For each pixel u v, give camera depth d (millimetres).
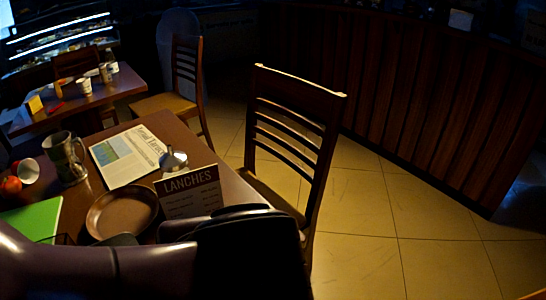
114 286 67
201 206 441
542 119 872
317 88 764
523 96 933
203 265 91
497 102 1071
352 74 1875
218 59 3862
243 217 98
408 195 1580
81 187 620
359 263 1205
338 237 1352
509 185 1119
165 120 922
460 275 1050
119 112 2769
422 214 1432
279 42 2444
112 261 71
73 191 606
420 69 1412
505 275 977
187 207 428
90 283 64
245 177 1095
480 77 1112
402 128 1696
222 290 85
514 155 1058
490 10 2026
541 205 1323
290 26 2210
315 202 860
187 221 184
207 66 3862
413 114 1568
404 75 1523
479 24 2207
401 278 1102
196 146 773
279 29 2370
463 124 1290
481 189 1289
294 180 1759
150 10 5145
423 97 1464
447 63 1251
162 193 391
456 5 2236
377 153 1973
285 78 866
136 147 765
